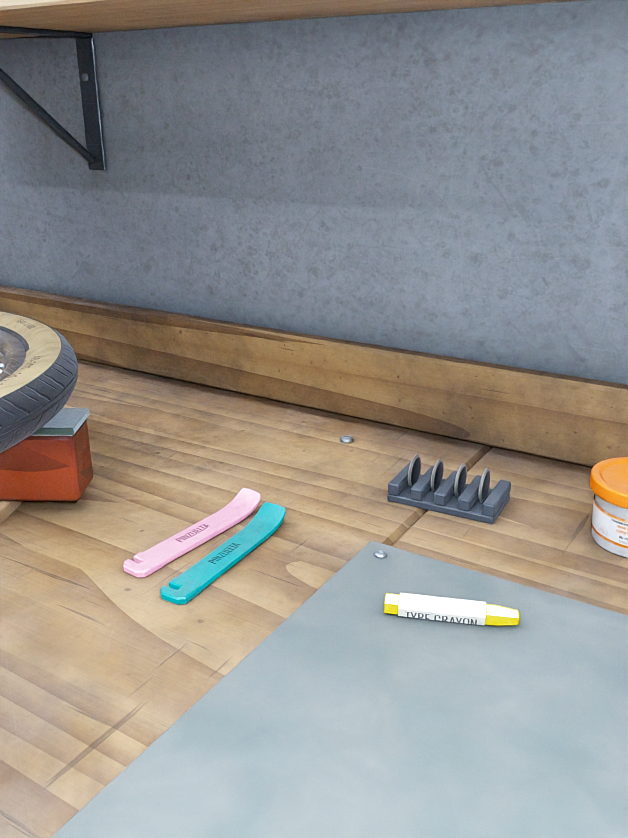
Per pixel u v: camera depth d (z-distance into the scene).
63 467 0.572
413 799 0.343
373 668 0.422
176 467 0.661
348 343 0.742
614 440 0.634
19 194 0.932
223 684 0.411
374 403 0.740
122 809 0.339
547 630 0.451
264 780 0.353
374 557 0.524
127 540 0.552
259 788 0.349
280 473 0.649
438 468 0.595
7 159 0.925
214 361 0.826
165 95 0.782
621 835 0.325
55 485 0.577
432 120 0.653
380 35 0.653
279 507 0.568
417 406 0.717
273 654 0.433
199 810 0.338
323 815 0.336
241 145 0.755
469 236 0.667
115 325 0.885
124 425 0.747
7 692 0.411
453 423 0.704
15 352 0.619
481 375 0.676
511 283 0.660
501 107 0.621
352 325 0.752
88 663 0.432
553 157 0.613
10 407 0.511
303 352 0.764
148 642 0.448
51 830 0.333
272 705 0.397
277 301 0.789
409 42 0.643
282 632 0.451
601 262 0.618
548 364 0.665
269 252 0.776
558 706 0.394
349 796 0.345
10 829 0.334
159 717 0.394
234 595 0.490
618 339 0.630
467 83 0.629
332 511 0.589
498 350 0.684
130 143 0.823
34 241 0.944
